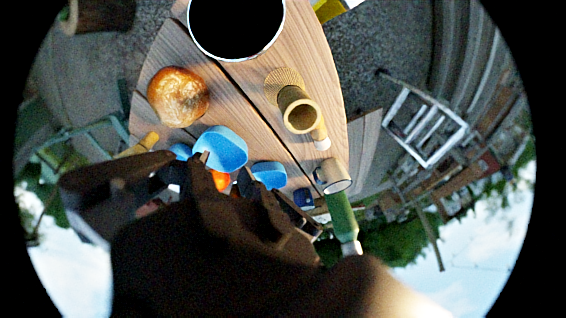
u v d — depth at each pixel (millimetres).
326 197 380
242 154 229
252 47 69
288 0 54
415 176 1477
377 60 493
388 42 356
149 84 75
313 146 246
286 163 292
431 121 819
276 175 323
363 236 21113
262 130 207
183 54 88
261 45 68
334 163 264
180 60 93
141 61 358
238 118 182
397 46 349
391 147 1316
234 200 54
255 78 132
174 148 176
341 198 335
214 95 145
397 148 1340
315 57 110
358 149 702
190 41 78
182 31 65
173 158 50
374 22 281
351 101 811
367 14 254
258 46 69
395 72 520
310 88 146
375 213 5076
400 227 6869
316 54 107
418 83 510
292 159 282
